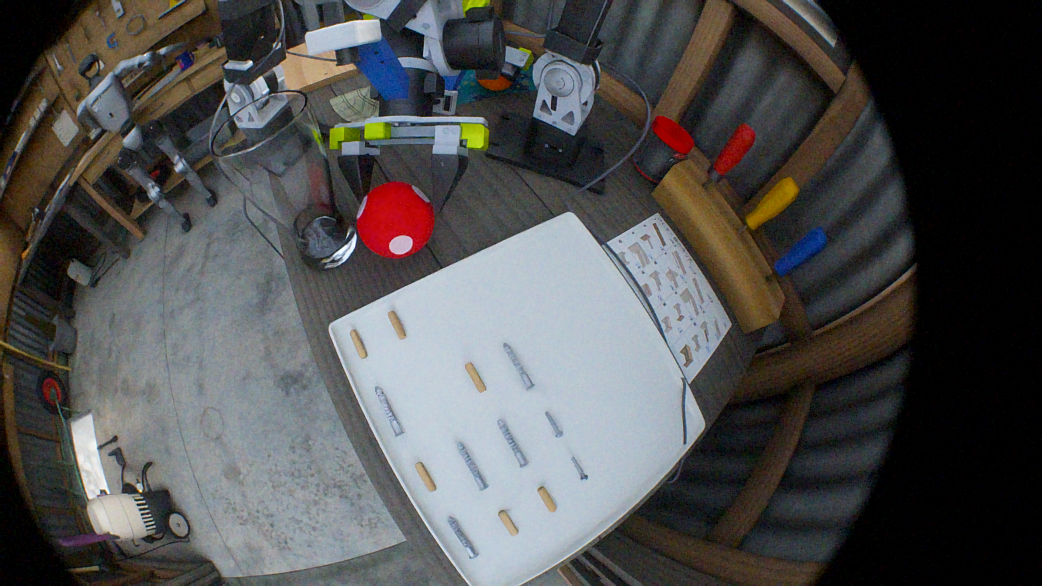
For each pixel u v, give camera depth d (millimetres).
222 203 1369
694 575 107
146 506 513
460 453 227
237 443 883
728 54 195
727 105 266
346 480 867
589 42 206
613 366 262
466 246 318
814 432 133
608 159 392
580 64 227
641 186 372
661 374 257
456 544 195
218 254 1227
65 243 945
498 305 287
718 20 142
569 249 315
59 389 572
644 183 376
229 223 1306
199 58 774
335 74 467
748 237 262
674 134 297
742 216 303
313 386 1001
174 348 1018
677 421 235
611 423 239
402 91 207
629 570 183
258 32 198
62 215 785
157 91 674
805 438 148
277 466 865
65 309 892
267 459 871
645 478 213
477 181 357
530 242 317
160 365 975
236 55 204
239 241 1257
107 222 1252
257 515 765
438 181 249
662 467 214
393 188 251
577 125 294
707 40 188
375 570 717
